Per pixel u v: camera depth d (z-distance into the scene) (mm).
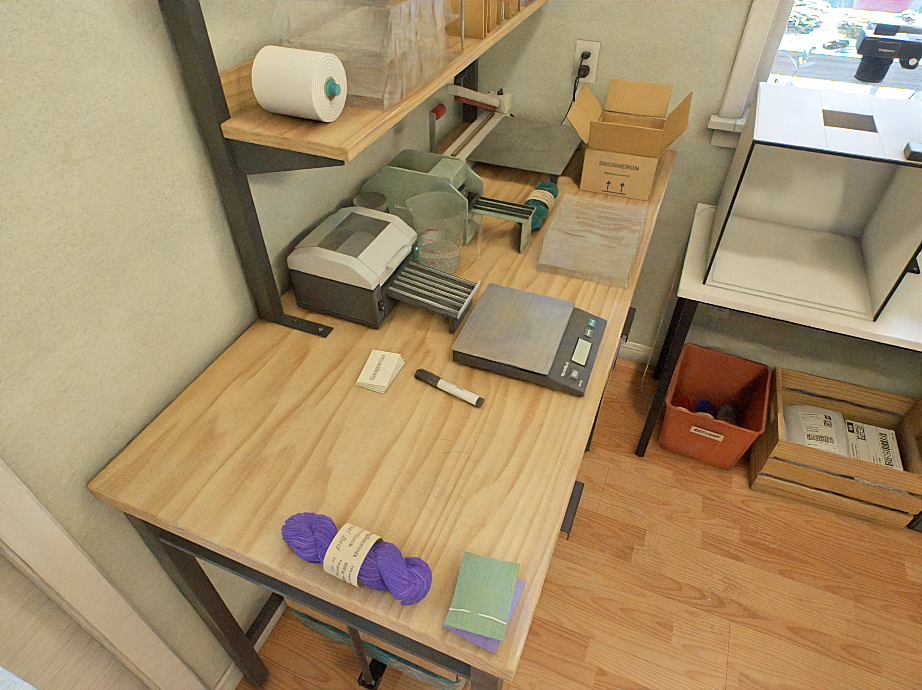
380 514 838
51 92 699
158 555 1020
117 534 983
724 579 1688
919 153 1157
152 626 1114
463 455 914
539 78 1803
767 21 1484
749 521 1825
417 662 1213
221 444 931
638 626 1591
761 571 1705
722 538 1783
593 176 1514
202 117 882
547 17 1684
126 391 922
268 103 862
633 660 1527
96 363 857
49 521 833
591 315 1131
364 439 938
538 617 1609
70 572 894
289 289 1233
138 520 927
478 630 689
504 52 1793
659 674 1502
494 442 933
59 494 856
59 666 995
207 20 882
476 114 1884
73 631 1004
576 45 1698
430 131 1315
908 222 1350
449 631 718
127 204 836
